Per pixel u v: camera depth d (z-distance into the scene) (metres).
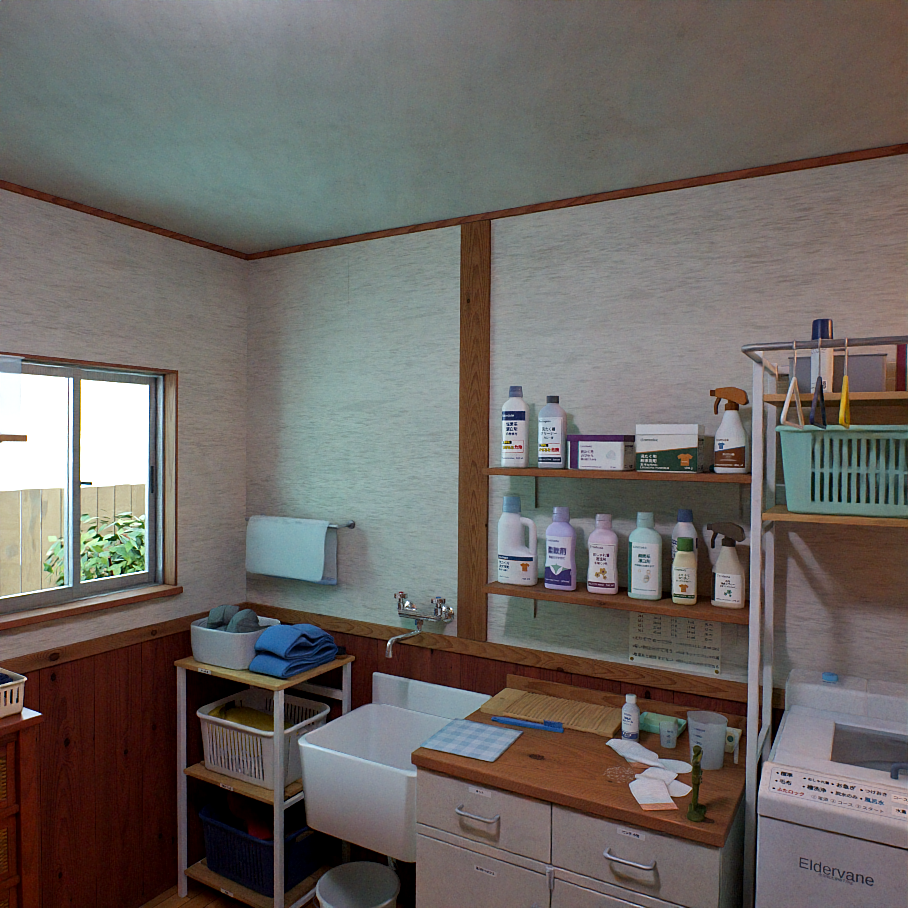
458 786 1.784
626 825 1.570
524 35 1.328
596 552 2.042
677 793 1.624
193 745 2.708
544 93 1.551
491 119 1.680
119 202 2.281
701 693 2.019
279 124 1.714
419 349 2.510
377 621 2.606
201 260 2.724
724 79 1.478
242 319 2.907
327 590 2.723
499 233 2.352
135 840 2.492
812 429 1.586
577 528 2.222
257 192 2.188
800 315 1.904
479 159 1.921
